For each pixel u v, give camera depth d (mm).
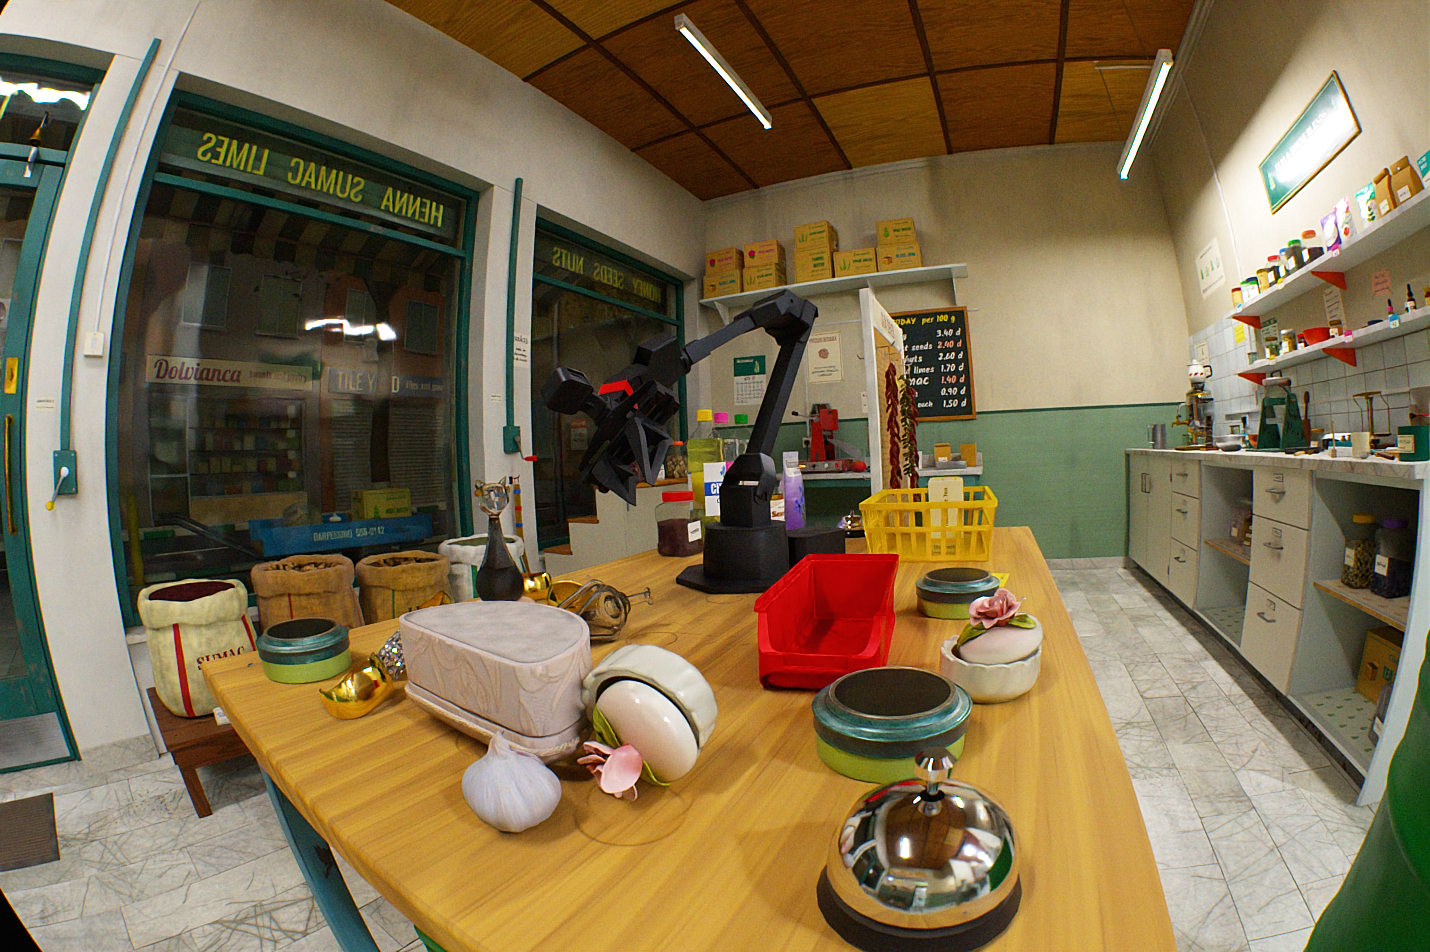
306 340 10147
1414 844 136
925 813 165
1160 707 1463
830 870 172
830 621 580
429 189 2579
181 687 909
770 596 457
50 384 766
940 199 3995
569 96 3006
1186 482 2262
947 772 167
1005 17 2211
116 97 769
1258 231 1901
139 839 588
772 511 1123
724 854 214
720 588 737
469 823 222
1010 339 3819
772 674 403
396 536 2904
